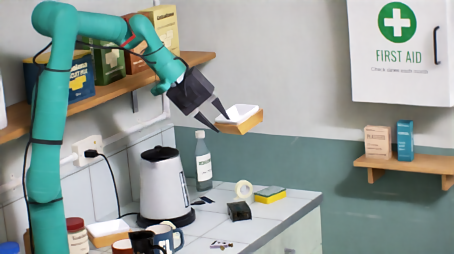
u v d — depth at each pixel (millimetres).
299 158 3429
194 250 3004
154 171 3157
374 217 3340
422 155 3178
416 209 3256
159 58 2878
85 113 3250
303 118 3384
